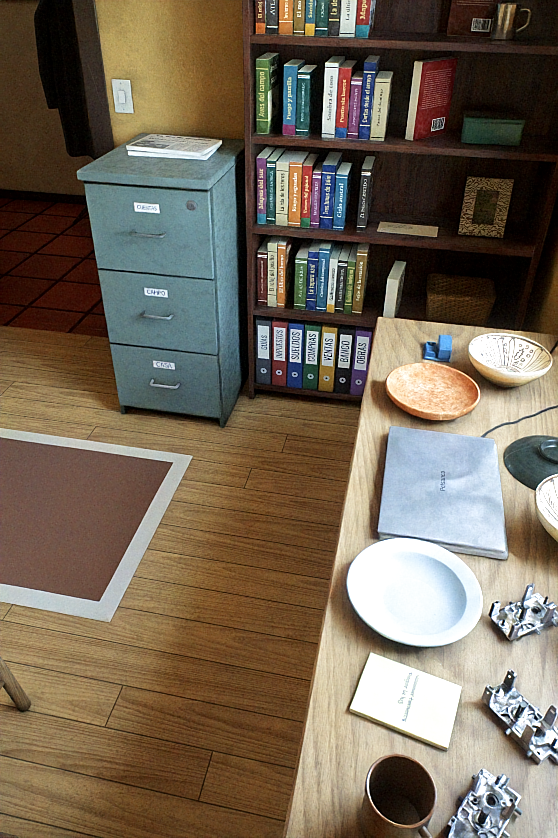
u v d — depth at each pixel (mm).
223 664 1794
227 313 2496
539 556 1153
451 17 2075
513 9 1947
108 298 2408
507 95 2237
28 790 1519
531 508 1253
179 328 2421
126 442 2600
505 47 1916
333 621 1035
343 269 2474
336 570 1121
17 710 1678
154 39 2379
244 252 2635
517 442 1392
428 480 1276
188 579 2036
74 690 1726
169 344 2473
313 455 2547
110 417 2738
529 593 1046
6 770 1555
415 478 1280
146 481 2402
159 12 2324
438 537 1151
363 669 966
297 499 2341
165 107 2511
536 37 2093
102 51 2440
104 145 2634
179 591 1997
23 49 4455
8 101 4686
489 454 1345
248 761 1580
